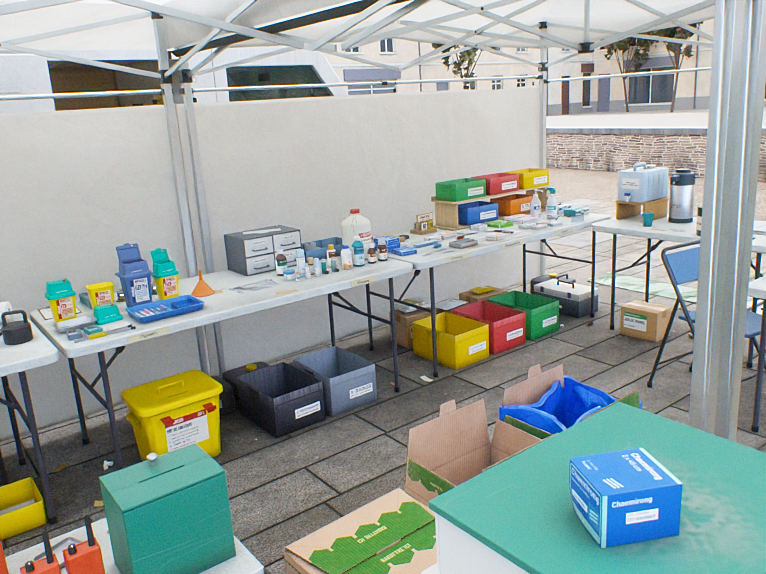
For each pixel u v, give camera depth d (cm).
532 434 201.6
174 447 311.5
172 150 362.0
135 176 359.4
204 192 376.5
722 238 136.7
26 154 325.6
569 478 85.4
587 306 497.2
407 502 164.9
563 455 99.0
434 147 483.0
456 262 514.9
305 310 437.8
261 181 403.4
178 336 390.2
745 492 87.5
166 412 305.0
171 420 298.6
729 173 134.0
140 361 378.3
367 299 445.2
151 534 125.0
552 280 530.1
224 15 295.9
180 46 349.0
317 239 434.8
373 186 455.5
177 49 341.2
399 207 472.4
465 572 87.7
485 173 520.7
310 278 355.0
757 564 74.4
